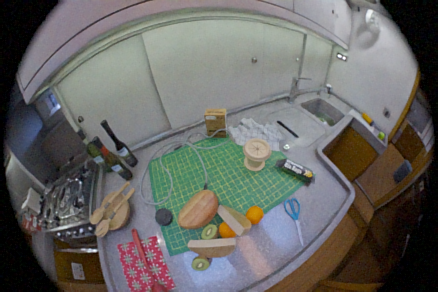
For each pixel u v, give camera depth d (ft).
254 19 1.423
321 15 1.020
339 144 3.086
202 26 1.303
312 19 1.084
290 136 2.074
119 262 0.831
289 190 1.426
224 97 2.328
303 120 2.363
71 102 1.021
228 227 1.069
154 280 0.735
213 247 0.923
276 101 2.924
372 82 1.672
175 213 1.357
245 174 1.661
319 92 3.142
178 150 2.047
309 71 2.808
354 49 1.704
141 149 2.151
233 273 0.862
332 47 2.426
